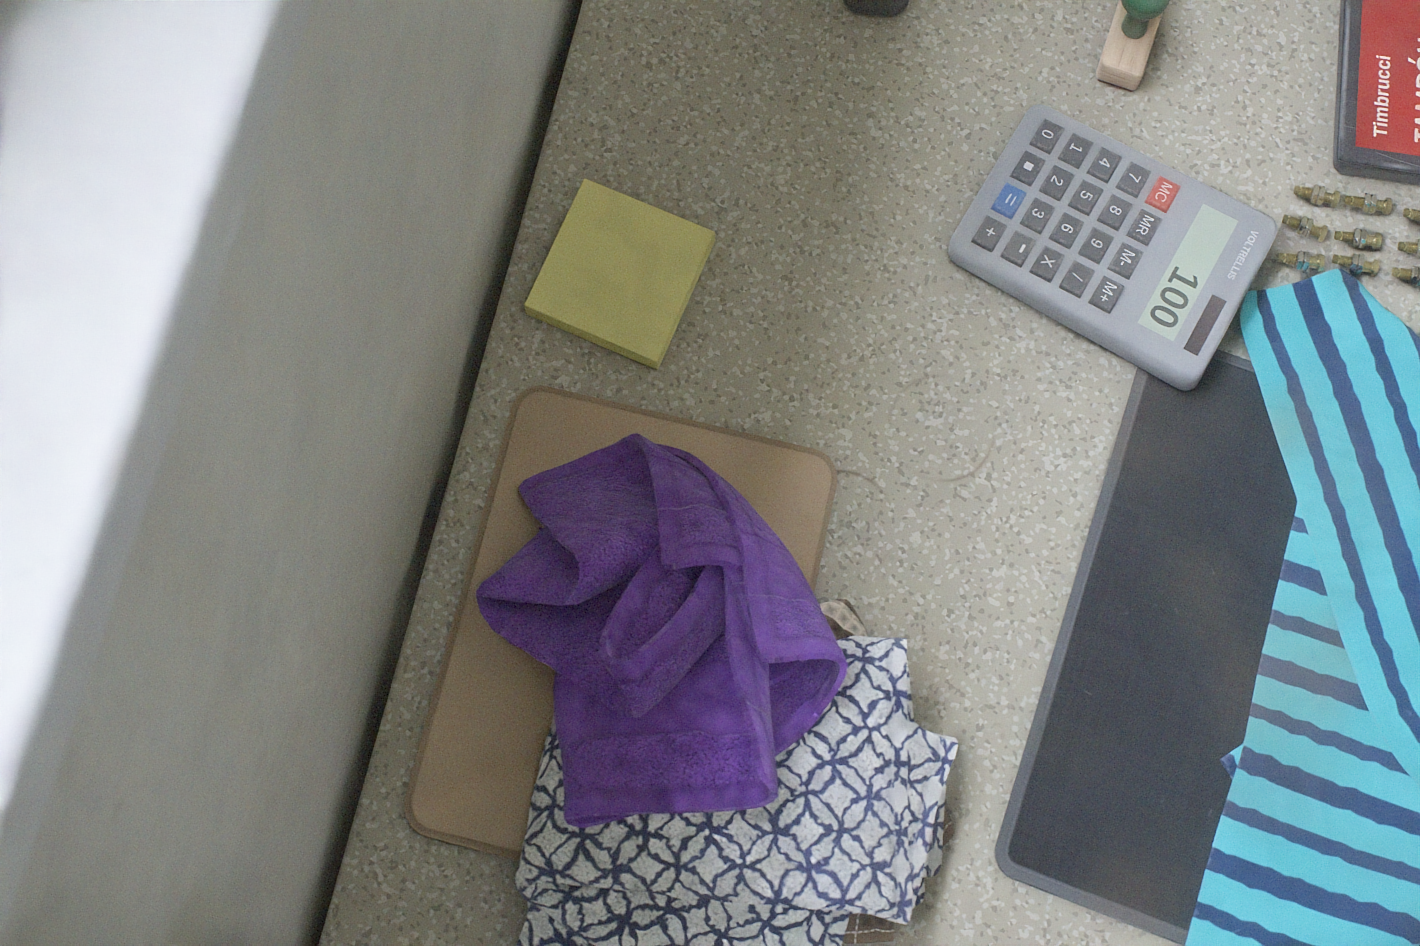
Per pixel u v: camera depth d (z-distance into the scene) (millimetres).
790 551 998
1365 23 1086
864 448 1021
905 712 919
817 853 897
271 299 712
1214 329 1015
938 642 986
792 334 1042
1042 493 1012
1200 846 947
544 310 1036
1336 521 1000
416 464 989
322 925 989
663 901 913
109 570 500
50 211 517
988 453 1020
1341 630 980
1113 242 1038
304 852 923
